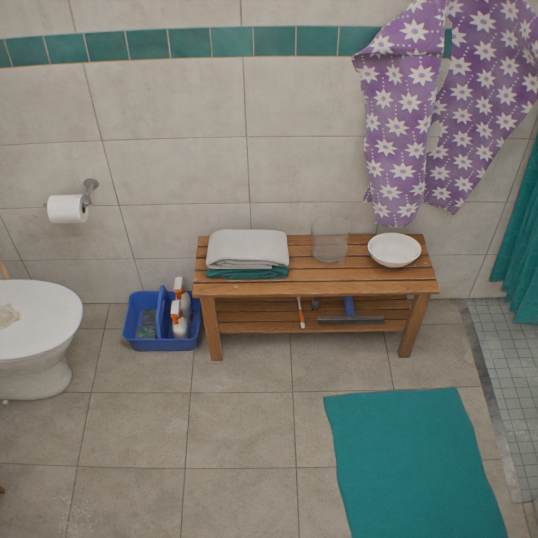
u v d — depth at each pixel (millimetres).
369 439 1994
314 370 2219
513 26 1386
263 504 1827
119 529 1757
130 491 1857
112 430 2028
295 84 1653
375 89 1643
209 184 1955
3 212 2035
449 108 1713
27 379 1962
